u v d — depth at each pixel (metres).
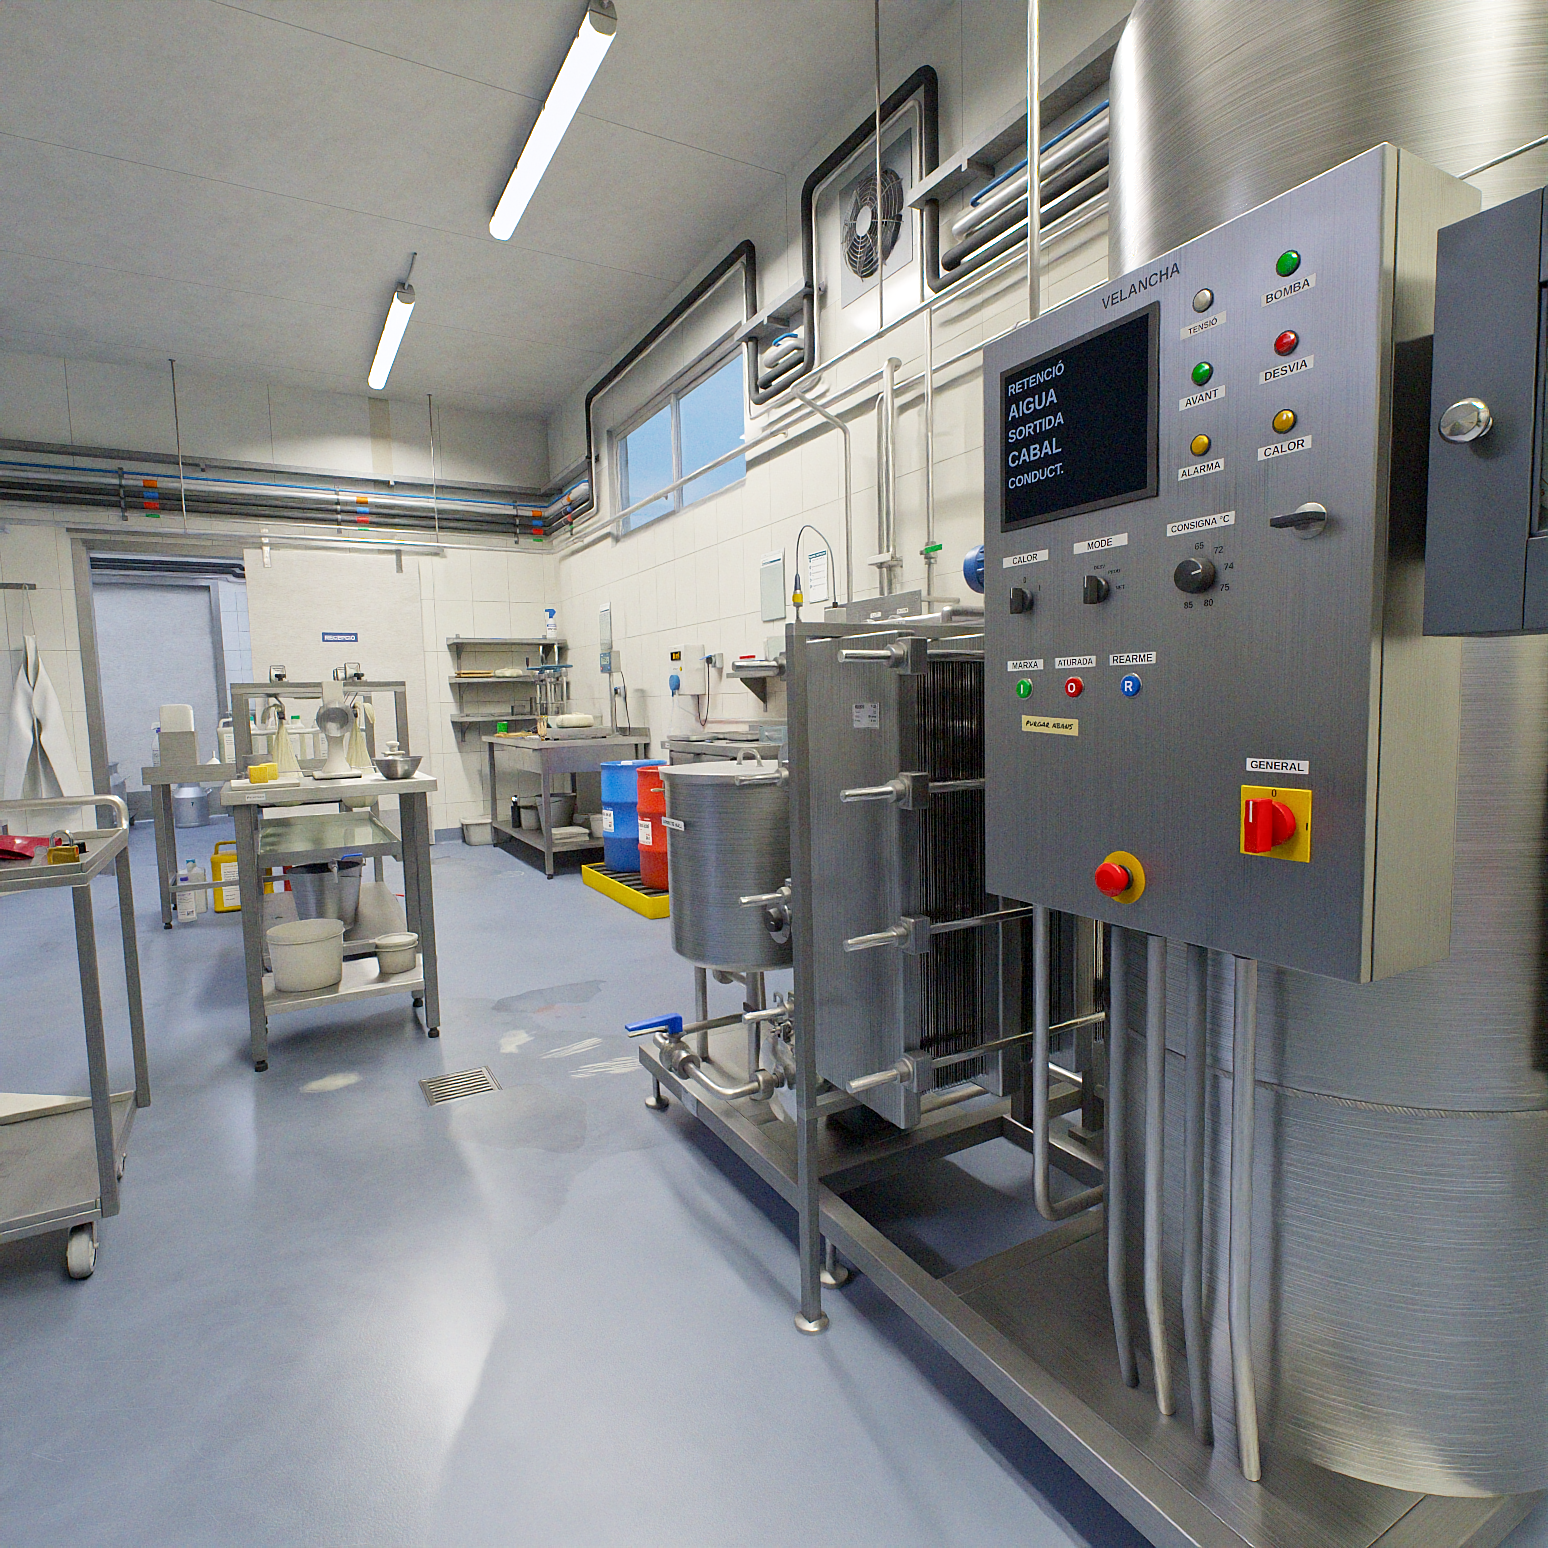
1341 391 0.783
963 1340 1.314
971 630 1.621
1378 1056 1.011
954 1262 1.720
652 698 5.721
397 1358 1.505
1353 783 0.796
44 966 3.919
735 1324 1.565
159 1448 1.333
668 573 5.372
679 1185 2.018
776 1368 1.460
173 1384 1.459
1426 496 0.806
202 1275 1.740
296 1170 2.127
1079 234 2.617
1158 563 0.953
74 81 3.262
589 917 4.552
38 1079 2.700
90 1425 1.380
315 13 2.973
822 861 1.577
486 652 7.190
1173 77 1.089
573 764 5.624
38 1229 1.667
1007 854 1.177
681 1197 1.969
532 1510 1.214
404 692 3.549
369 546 6.689
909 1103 1.424
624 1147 2.196
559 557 7.261
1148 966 1.103
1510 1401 1.022
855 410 3.628
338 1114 2.415
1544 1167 1.001
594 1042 2.879
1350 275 0.771
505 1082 2.592
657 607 5.553
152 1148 2.253
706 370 4.935
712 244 4.551
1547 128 0.900
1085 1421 1.154
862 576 3.660
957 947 1.499
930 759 1.446
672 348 5.115
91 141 3.605
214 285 4.850
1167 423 0.933
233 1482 1.271
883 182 3.401
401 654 6.830
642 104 3.469
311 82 3.299
